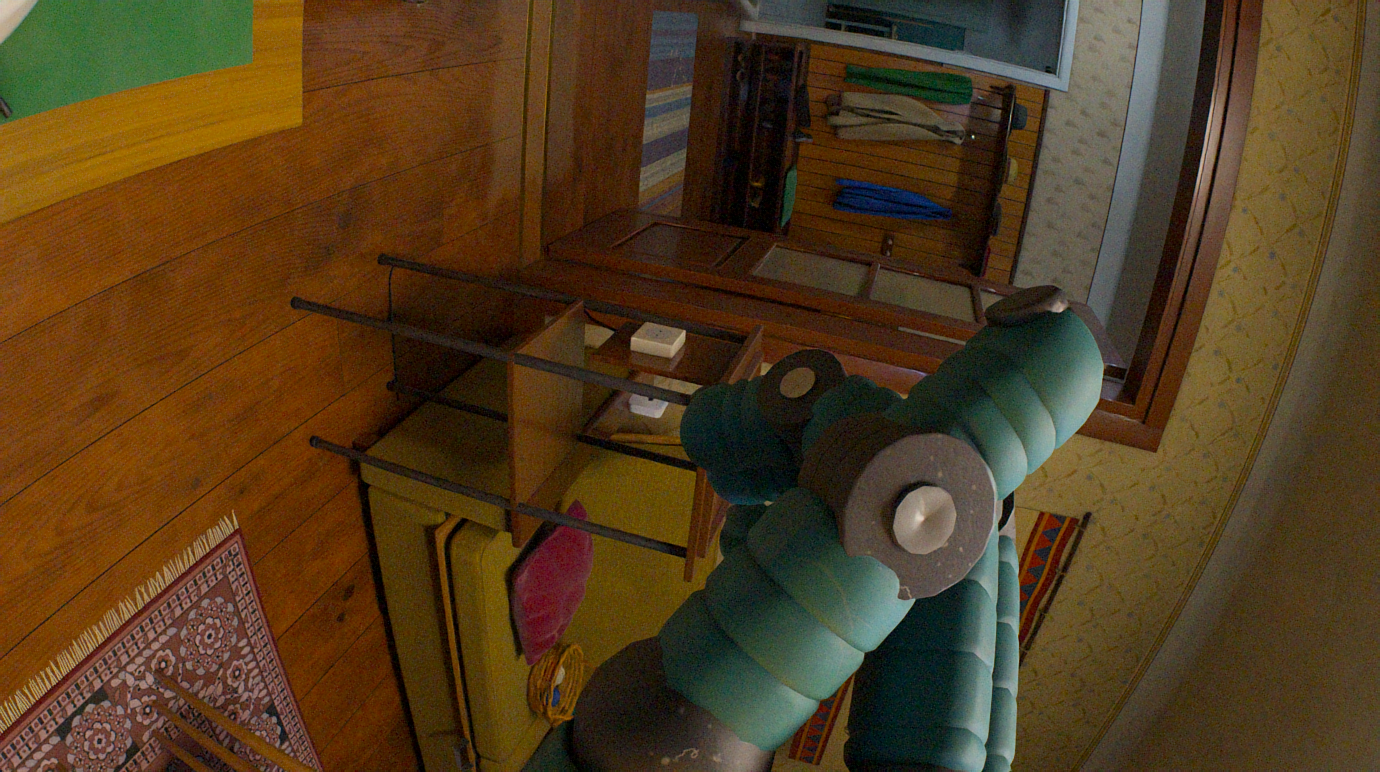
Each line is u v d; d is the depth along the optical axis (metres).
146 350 1.192
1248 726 1.684
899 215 4.667
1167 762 2.140
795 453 0.100
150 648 1.263
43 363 0.960
